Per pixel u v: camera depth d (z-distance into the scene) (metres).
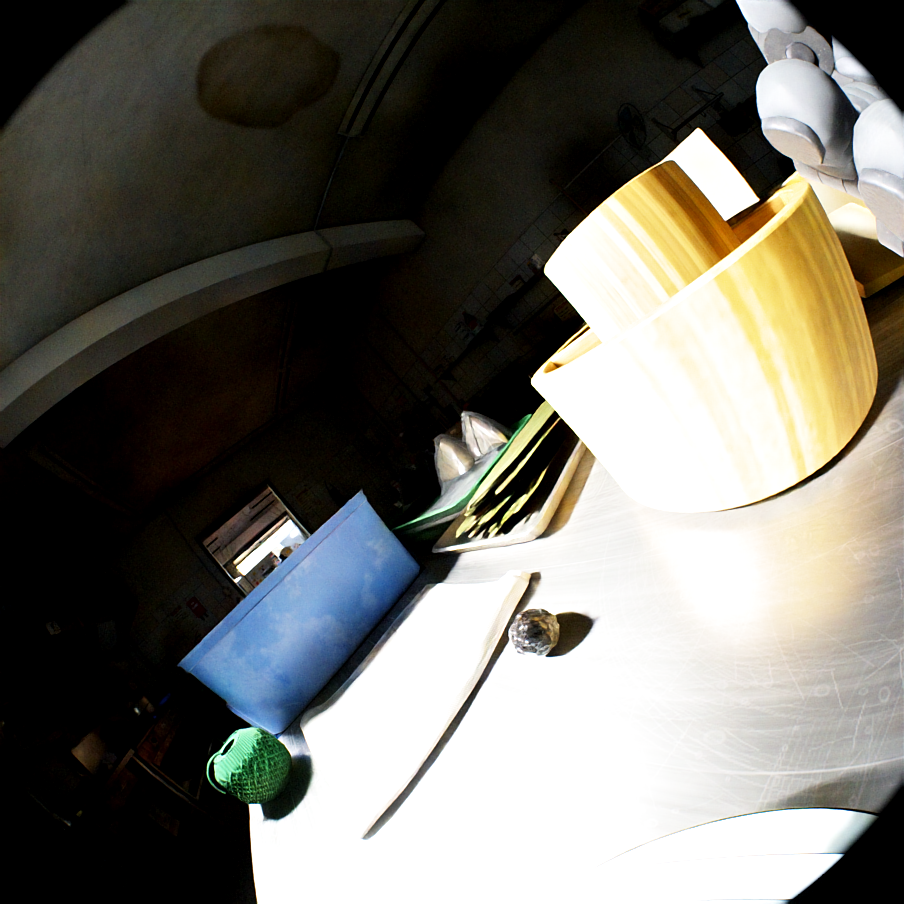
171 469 3.102
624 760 0.070
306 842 0.084
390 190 2.246
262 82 0.690
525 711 0.122
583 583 0.178
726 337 0.084
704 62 0.662
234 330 2.365
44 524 1.317
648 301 0.137
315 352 4.104
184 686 2.226
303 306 2.842
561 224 2.193
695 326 0.088
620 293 0.145
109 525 2.438
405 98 1.324
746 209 0.128
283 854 0.075
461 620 0.232
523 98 1.575
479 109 1.761
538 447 0.400
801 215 0.052
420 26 0.755
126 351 1.220
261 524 10.530
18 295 0.435
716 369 0.092
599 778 0.069
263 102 0.809
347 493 5.399
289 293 2.583
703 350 0.091
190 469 3.566
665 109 1.124
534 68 1.333
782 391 0.081
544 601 0.191
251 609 0.265
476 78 1.380
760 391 0.086
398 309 3.735
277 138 1.091
